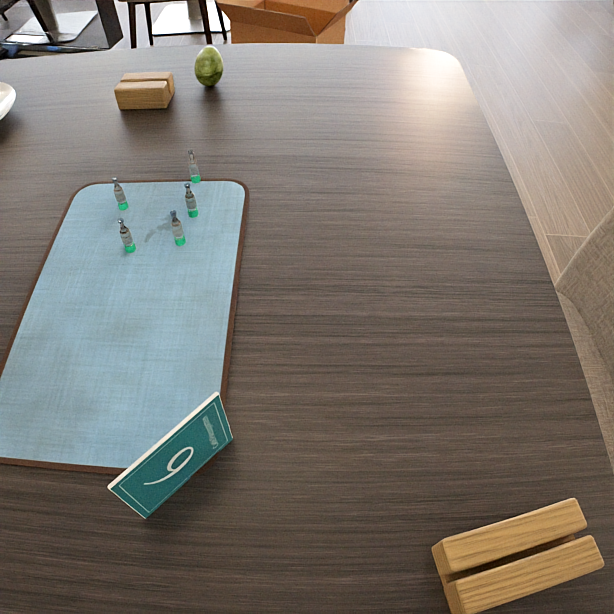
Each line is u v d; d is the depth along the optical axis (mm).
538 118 1992
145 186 513
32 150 563
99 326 404
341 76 667
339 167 538
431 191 518
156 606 280
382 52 720
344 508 323
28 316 409
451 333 409
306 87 646
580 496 325
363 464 342
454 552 276
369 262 455
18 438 341
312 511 321
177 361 386
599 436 353
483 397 374
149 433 349
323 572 297
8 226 481
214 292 428
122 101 601
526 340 406
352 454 346
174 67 685
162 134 576
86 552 298
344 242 469
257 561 301
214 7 2647
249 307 422
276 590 290
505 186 528
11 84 673
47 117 609
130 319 409
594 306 744
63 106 625
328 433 356
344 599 287
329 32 1729
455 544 279
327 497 327
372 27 2502
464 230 483
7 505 313
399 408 368
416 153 558
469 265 456
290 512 321
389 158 551
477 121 607
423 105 625
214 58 603
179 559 299
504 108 2025
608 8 2973
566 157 1825
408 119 602
